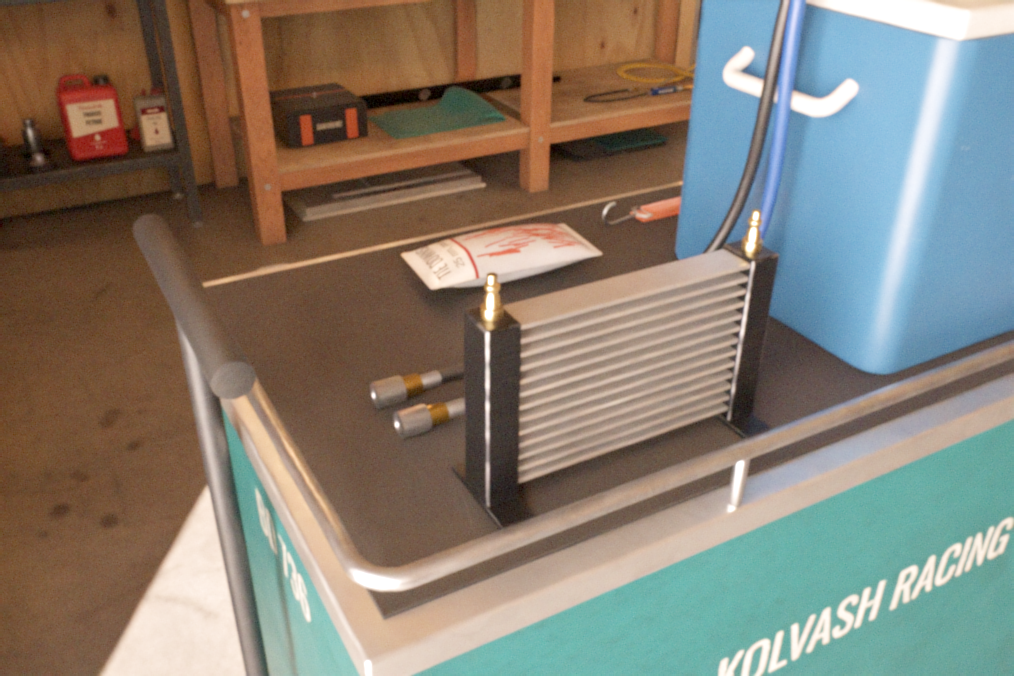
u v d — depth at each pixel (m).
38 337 2.852
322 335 0.998
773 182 0.925
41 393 2.590
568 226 1.252
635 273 0.760
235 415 0.881
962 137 0.818
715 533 0.765
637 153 4.336
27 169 3.223
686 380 0.805
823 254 0.946
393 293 1.083
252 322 1.021
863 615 1.014
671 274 0.759
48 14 3.378
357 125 3.594
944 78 0.788
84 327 2.906
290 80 3.914
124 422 2.475
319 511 0.671
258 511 1.032
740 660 0.925
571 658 0.780
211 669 1.786
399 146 3.548
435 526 0.742
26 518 2.149
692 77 4.433
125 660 1.803
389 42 4.050
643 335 0.769
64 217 3.642
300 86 3.947
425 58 4.165
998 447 0.990
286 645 1.092
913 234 0.858
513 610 0.681
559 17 4.401
